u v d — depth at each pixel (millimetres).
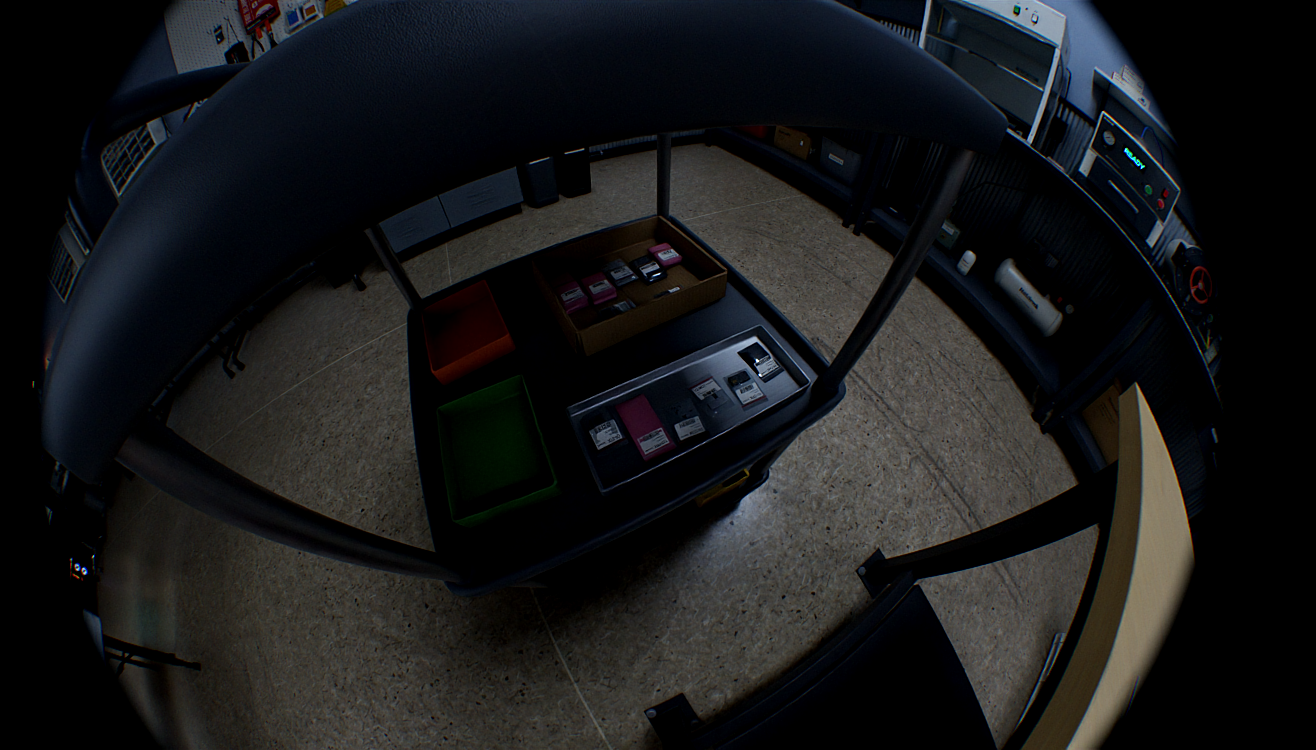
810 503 797
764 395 416
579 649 632
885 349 1072
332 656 542
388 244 409
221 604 512
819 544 733
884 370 1019
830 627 609
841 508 778
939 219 182
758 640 618
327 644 561
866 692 365
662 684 578
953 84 59
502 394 424
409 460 914
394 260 428
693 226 1532
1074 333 754
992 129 89
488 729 499
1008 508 663
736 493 681
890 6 801
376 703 489
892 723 307
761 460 635
